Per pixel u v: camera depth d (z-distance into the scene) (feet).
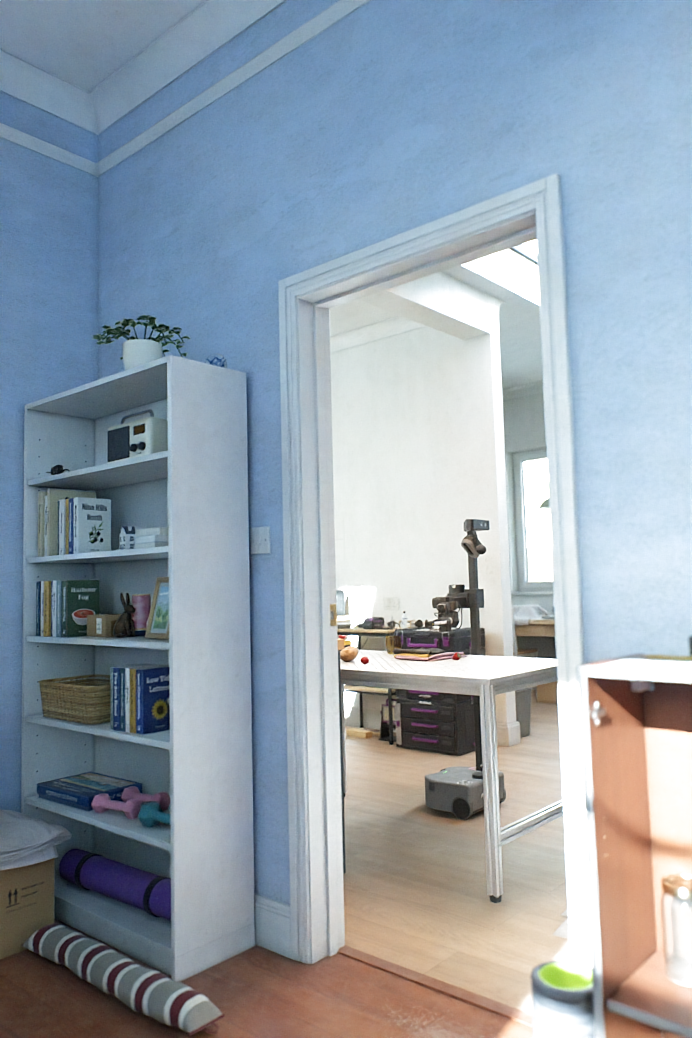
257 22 8.859
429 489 19.222
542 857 10.437
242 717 8.179
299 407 8.133
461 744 16.659
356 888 9.537
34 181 10.219
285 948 7.830
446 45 7.124
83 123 10.790
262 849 8.192
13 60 9.831
